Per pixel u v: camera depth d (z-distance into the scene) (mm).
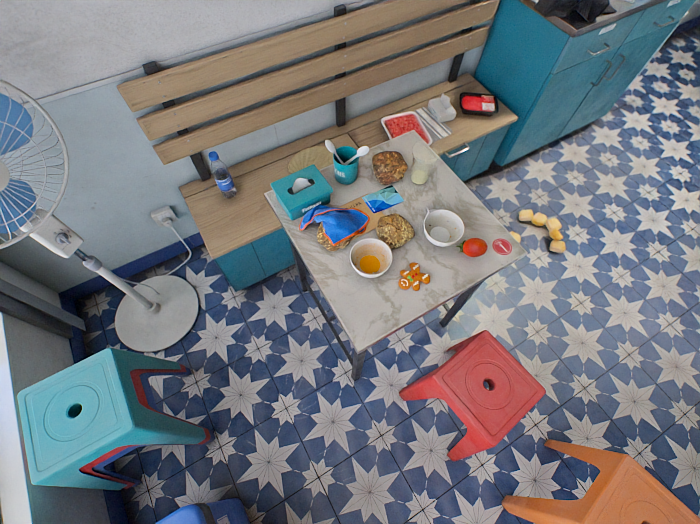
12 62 954
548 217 2043
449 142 1686
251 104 1357
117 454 1090
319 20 1292
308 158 1617
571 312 1776
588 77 1785
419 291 1012
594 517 1012
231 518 1178
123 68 1097
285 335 1701
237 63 1207
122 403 1022
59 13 926
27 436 979
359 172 1214
